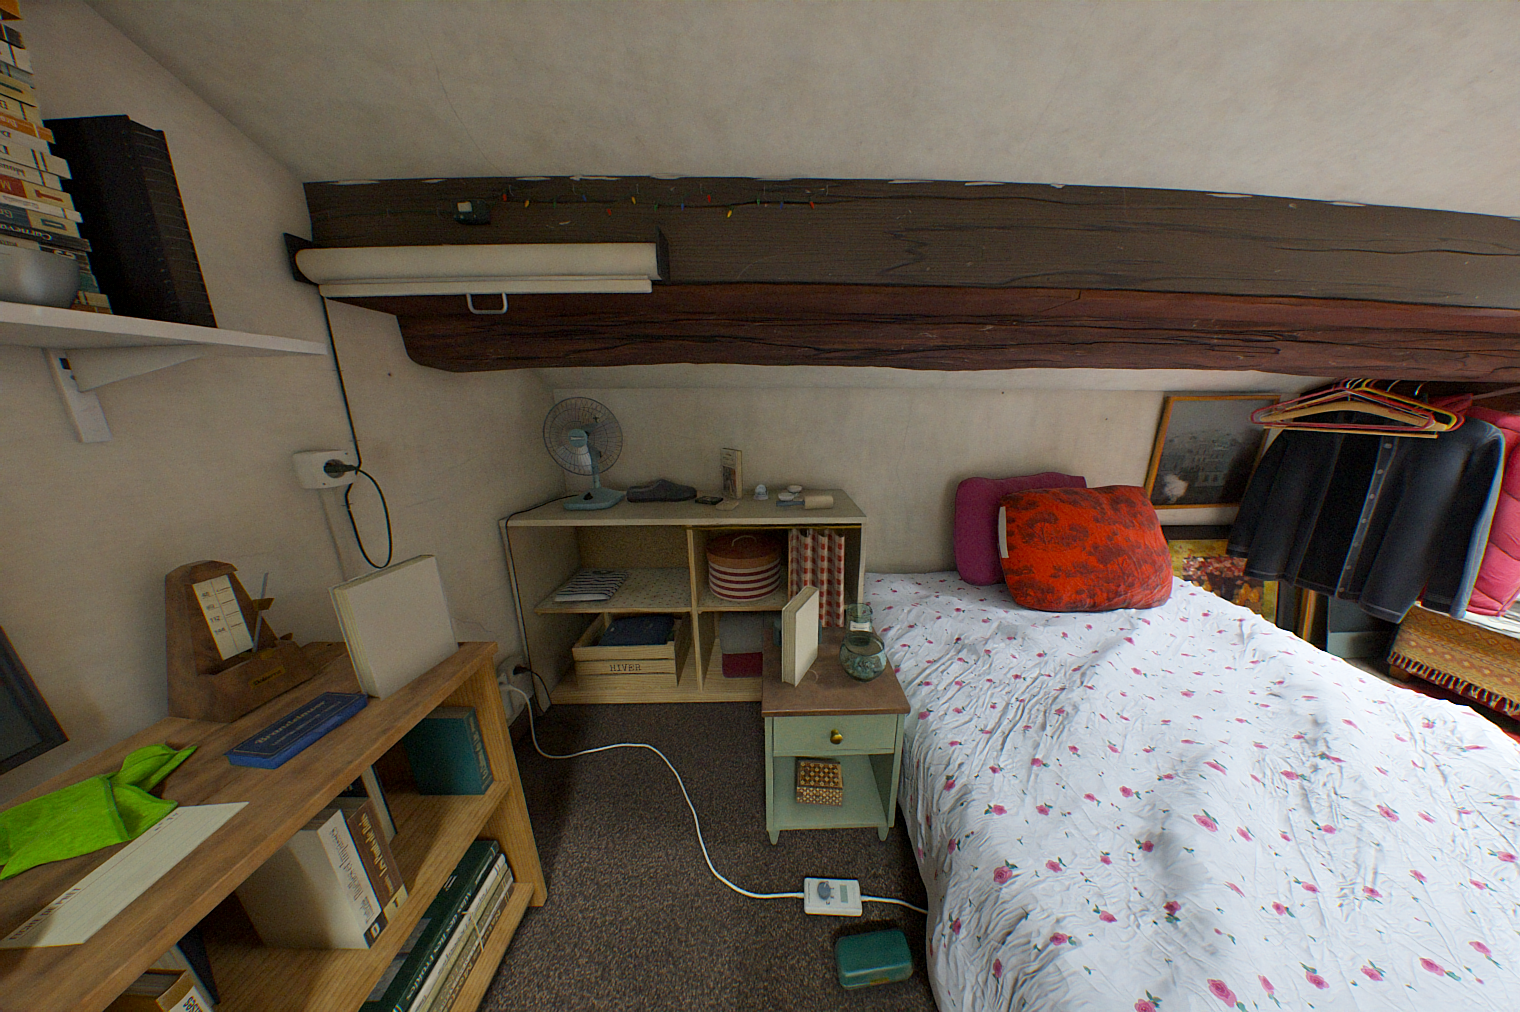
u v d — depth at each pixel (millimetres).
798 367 1421
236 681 525
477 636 1147
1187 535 1745
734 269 760
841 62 550
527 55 534
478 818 697
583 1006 713
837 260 759
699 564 1458
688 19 502
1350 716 815
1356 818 642
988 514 1537
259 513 645
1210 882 551
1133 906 560
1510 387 1116
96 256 417
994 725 912
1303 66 536
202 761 458
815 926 834
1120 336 946
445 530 1037
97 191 401
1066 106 602
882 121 628
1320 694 883
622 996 728
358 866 508
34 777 423
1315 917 538
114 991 274
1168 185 729
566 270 697
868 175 719
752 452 1644
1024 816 700
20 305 315
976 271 767
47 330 344
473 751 717
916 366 1055
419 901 573
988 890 618
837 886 888
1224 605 1338
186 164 547
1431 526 1166
